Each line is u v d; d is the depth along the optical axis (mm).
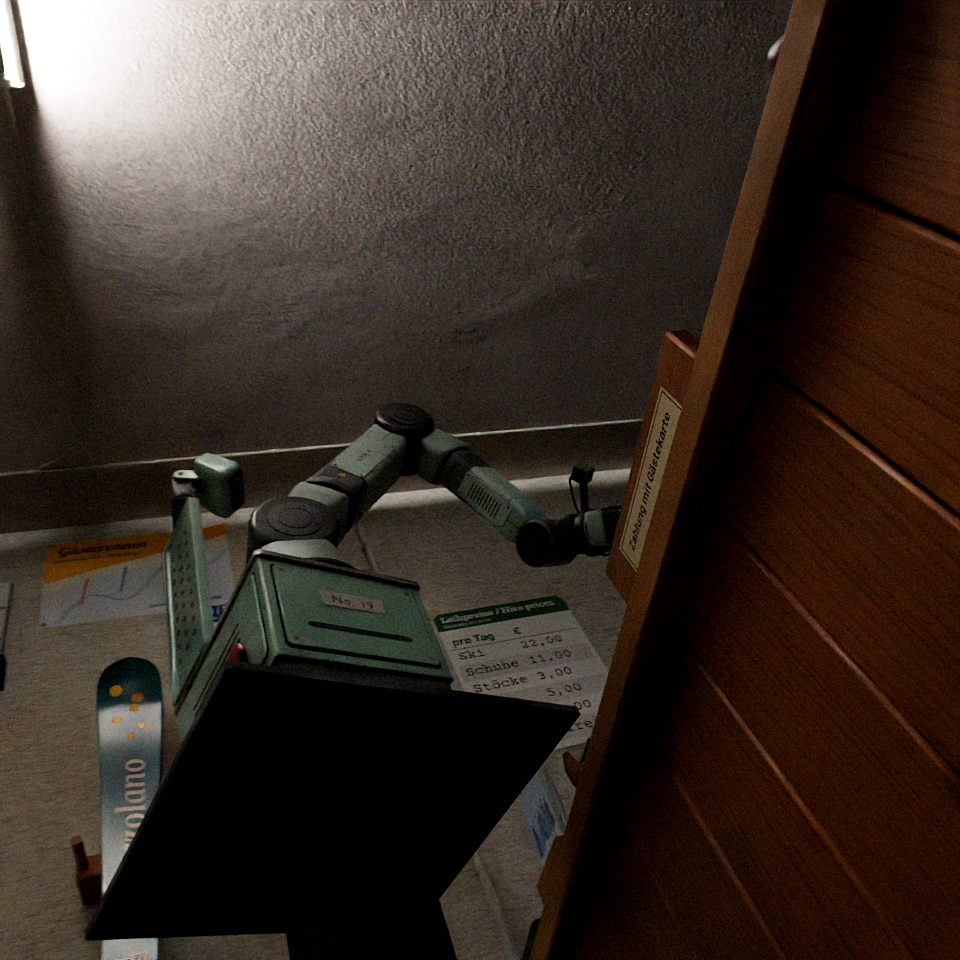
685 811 844
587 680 1926
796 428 638
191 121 1748
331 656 845
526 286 2213
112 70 1654
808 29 539
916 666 552
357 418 2276
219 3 1647
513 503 1289
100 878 1372
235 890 848
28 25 1572
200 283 1940
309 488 1187
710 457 710
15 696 1732
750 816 742
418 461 1402
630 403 2550
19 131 1662
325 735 760
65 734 1670
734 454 717
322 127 1835
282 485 2320
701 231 2288
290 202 1902
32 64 1608
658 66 1994
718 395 673
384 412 1407
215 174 1820
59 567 2054
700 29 1976
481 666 1929
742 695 736
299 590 903
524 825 1608
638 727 907
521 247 2145
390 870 763
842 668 617
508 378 2358
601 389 2484
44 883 1425
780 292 634
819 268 600
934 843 553
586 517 1181
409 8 1758
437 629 2014
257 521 1082
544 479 2596
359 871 746
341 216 1956
